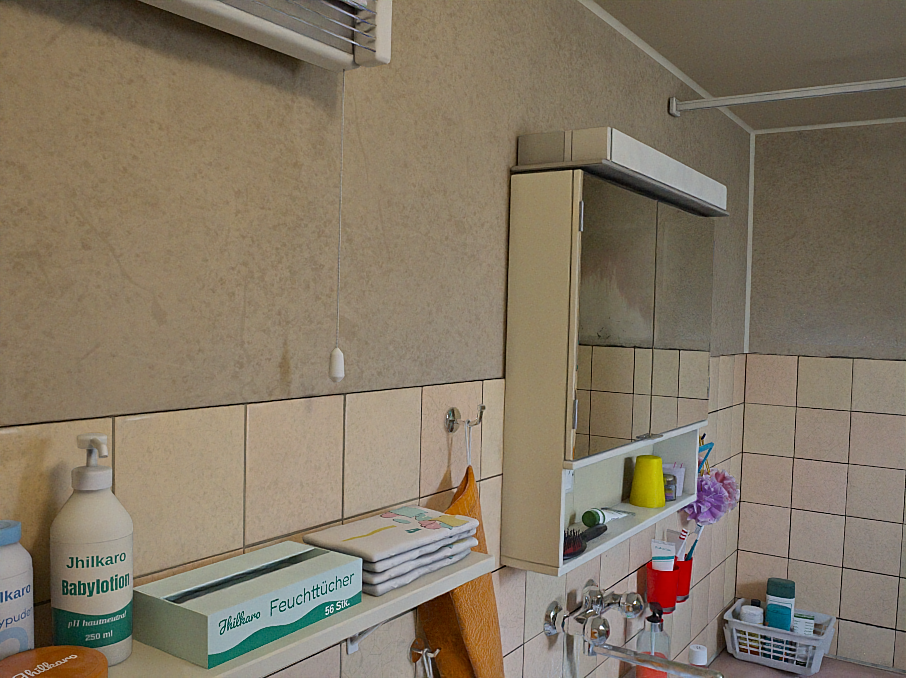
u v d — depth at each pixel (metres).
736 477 2.419
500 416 1.258
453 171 1.137
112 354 0.711
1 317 0.628
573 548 1.261
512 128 1.266
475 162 1.183
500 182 1.242
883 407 2.233
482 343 1.217
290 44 0.777
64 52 0.661
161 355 0.754
